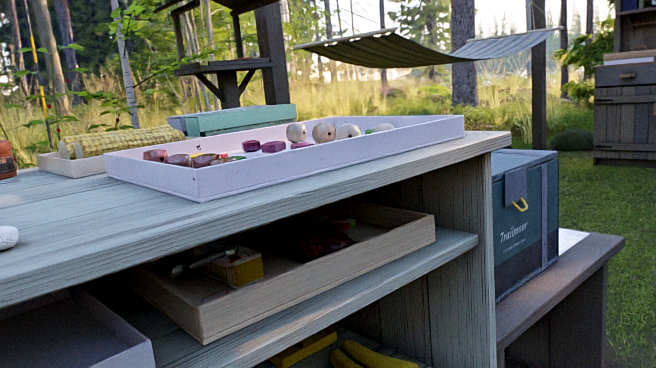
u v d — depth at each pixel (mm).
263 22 2476
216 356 449
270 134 775
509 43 4006
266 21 2459
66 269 308
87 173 645
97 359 456
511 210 990
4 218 438
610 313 1712
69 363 454
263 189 453
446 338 794
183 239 359
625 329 1605
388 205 828
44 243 344
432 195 754
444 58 3076
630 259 2138
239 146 741
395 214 731
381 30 2609
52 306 588
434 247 669
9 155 702
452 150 581
